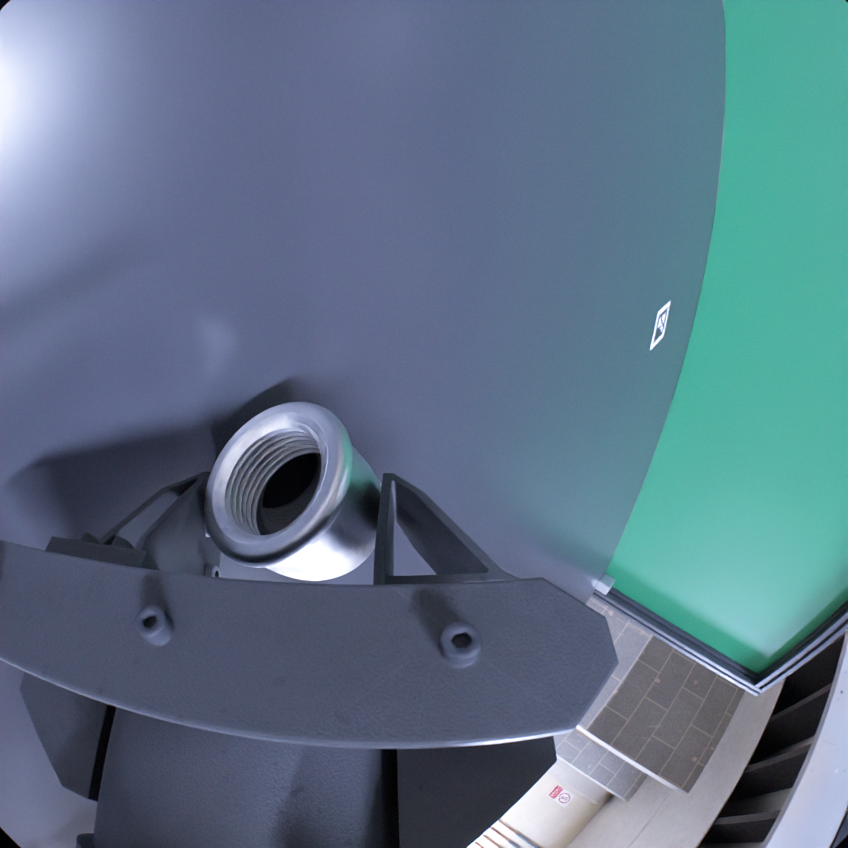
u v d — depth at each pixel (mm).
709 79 329
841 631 530
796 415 543
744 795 1648
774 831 808
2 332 69
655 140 273
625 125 231
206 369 120
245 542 95
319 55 96
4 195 56
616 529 852
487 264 193
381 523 92
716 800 1556
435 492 243
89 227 77
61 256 75
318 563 103
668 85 257
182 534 96
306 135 108
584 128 201
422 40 114
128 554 56
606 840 2502
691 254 470
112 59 59
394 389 184
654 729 2248
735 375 608
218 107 86
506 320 223
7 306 68
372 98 115
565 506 455
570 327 282
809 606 622
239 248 111
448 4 111
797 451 563
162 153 82
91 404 96
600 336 329
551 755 57
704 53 295
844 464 494
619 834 2395
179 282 102
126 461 110
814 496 559
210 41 73
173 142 83
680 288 480
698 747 2045
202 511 109
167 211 91
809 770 962
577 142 202
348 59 102
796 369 516
